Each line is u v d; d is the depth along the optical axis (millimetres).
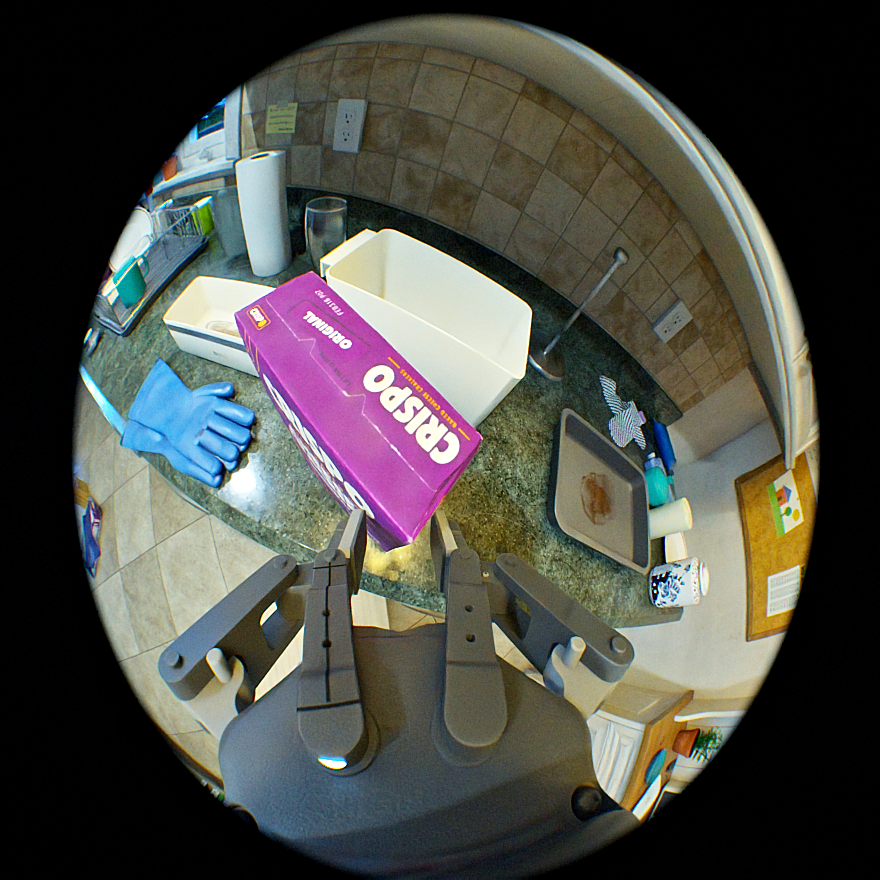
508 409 428
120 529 493
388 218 438
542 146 259
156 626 471
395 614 999
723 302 293
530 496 375
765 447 405
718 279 265
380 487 93
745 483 491
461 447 112
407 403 111
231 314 303
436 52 129
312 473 278
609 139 194
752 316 179
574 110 177
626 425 571
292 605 66
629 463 447
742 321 263
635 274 388
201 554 747
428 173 352
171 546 674
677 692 465
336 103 211
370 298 221
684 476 843
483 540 322
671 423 672
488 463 371
